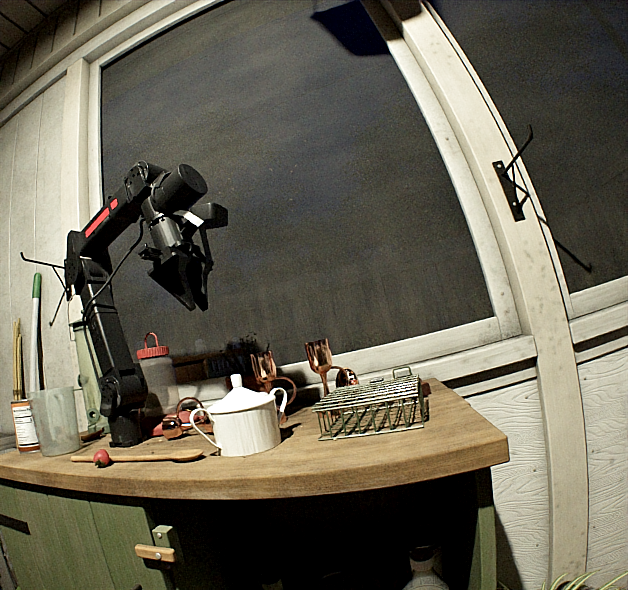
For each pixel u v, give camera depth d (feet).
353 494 2.091
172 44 3.629
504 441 0.811
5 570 2.518
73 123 3.635
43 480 1.434
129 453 1.672
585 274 1.942
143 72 3.729
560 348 1.754
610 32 1.832
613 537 1.400
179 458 1.363
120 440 1.839
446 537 1.674
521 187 1.945
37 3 3.813
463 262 12.573
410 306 2.437
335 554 2.062
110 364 1.911
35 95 4.202
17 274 3.801
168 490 1.178
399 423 1.286
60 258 3.508
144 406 2.046
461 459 0.852
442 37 2.218
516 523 1.745
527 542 1.681
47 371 3.417
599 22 1.875
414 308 2.424
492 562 0.823
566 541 1.508
